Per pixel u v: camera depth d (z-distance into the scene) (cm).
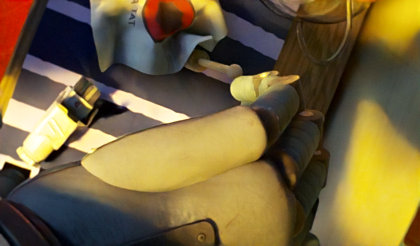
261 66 51.1
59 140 42.4
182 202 15.0
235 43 49.3
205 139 15.5
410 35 50.3
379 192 47.4
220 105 50.3
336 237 50.5
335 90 59.0
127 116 46.8
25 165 44.1
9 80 41.8
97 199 13.8
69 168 14.4
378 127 50.6
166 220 14.6
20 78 42.1
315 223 54.2
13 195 13.6
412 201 43.3
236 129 16.0
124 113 46.6
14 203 13.3
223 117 16.3
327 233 51.9
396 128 48.2
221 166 15.8
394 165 46.8
